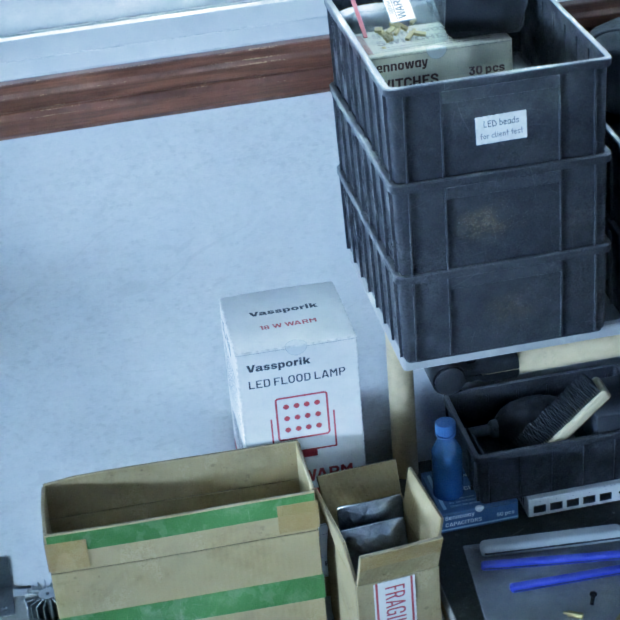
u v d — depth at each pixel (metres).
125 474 1.819
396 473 1.836
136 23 1.741
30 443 1.939
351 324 1.825
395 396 1.933
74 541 1.730
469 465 1.891
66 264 1.846
